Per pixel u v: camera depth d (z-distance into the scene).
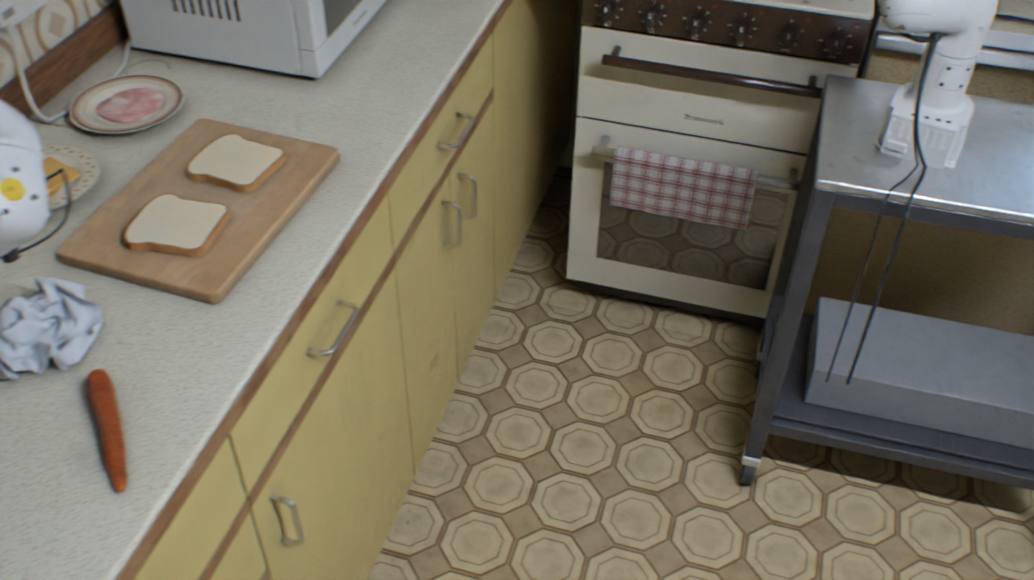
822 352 1.987
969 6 1.490
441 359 2.033
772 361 1.883
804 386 2.054
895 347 1.999
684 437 2.233
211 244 1.286
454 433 2.234
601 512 2.082
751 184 2.055
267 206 1.347
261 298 1.241
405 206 1.625
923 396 1.923
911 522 2.072
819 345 2.001
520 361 2.401
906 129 1.612
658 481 2.143
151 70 1.647
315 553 1.543
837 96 1.789
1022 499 2.119
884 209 1.603
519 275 2.633
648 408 2.295
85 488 1.026
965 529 2.061
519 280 2.618
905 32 1.525
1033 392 1.914
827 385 1.972
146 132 1.511
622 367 2.390
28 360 1.138
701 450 2.206
